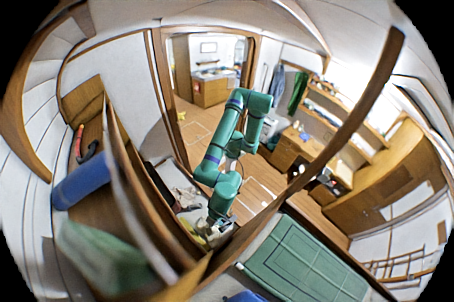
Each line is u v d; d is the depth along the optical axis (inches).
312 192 74.04
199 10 12.86
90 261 2.39
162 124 36.50
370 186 35.72
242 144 50.00
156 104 30.49
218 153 26.48
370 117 33.32
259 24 23.23
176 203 30.76
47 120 5.37
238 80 205.33
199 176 25.41
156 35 16.57
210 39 91.29
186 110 130.62
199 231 32.57
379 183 31.01
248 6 10.13
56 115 7.96
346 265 14.09
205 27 22.02
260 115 31.41
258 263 16.72
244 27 28.34
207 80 105.63
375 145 38.88
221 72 119.23
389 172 25.29
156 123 34.53
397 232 19.72
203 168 25.65
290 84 61.76
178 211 34.13
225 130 27.14
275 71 61.93
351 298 8.42
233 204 73.73
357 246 44.96
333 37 11.08
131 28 11.52
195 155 93.61
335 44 14.66
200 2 8.86
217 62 119.74
